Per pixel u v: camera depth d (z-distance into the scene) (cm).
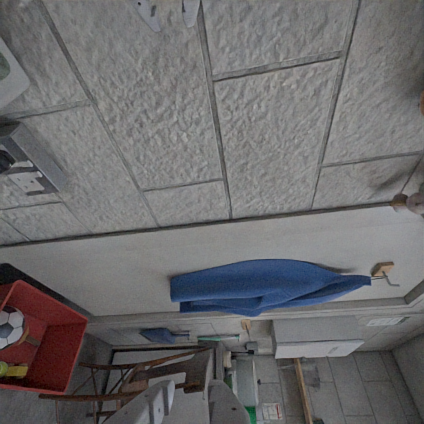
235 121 47.1
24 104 44.5
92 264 96.8
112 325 145.7
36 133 49.1
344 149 52.0
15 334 96.9
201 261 94.9
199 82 41.6
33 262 95.6
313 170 56.4
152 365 147.1
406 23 35.4
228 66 39.7
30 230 74.4
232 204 65.3
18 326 98.1
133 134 49.2
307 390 199.7
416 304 119.2
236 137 49.7
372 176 57.8
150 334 152.3
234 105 44.7
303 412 191.3
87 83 41.7
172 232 72.6
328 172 56.8
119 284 111.3
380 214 66.2
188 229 71.4
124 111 45.5
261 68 40.2
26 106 44.8
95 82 41.6
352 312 127.9
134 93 43.0
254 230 71.8
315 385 187.9
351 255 91.5
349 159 54.0
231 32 36.2
